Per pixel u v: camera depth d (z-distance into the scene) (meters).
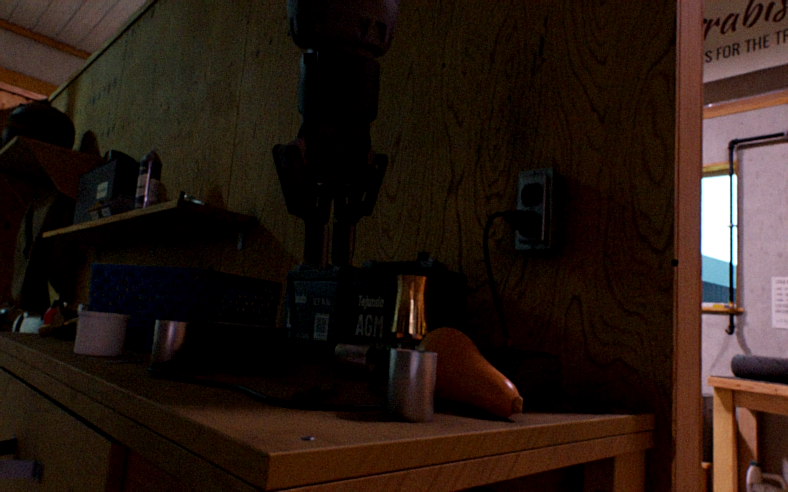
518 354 0.582
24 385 0.710
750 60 3.642
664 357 0.663
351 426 0.380
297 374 0.701
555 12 0.847
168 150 1.958
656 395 0.664
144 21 2.386
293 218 1.301
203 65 1.835
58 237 2.211
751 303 3.453
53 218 2.470
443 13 1.028
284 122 1.395
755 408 2.870
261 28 1.564
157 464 0.378
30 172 2.915
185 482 0.344
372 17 0.460
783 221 3.393
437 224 0.964
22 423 0.686
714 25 3.839
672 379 0.653
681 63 0.716
